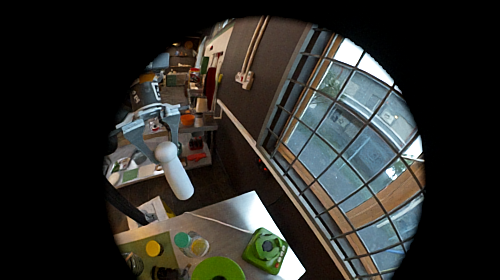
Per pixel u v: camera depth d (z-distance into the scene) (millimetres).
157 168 1059
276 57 438
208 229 458
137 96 76
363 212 388
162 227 365
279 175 630
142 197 925
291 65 358
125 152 1079
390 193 283
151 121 755
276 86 520
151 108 108
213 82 1280
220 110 1330
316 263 578
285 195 696
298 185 601
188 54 3380
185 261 327
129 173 822
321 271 548
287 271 443
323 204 571
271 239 426
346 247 429
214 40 1132
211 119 1019
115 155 930
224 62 960
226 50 855
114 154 924
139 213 435
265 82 573
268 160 679
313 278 618
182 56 3273
